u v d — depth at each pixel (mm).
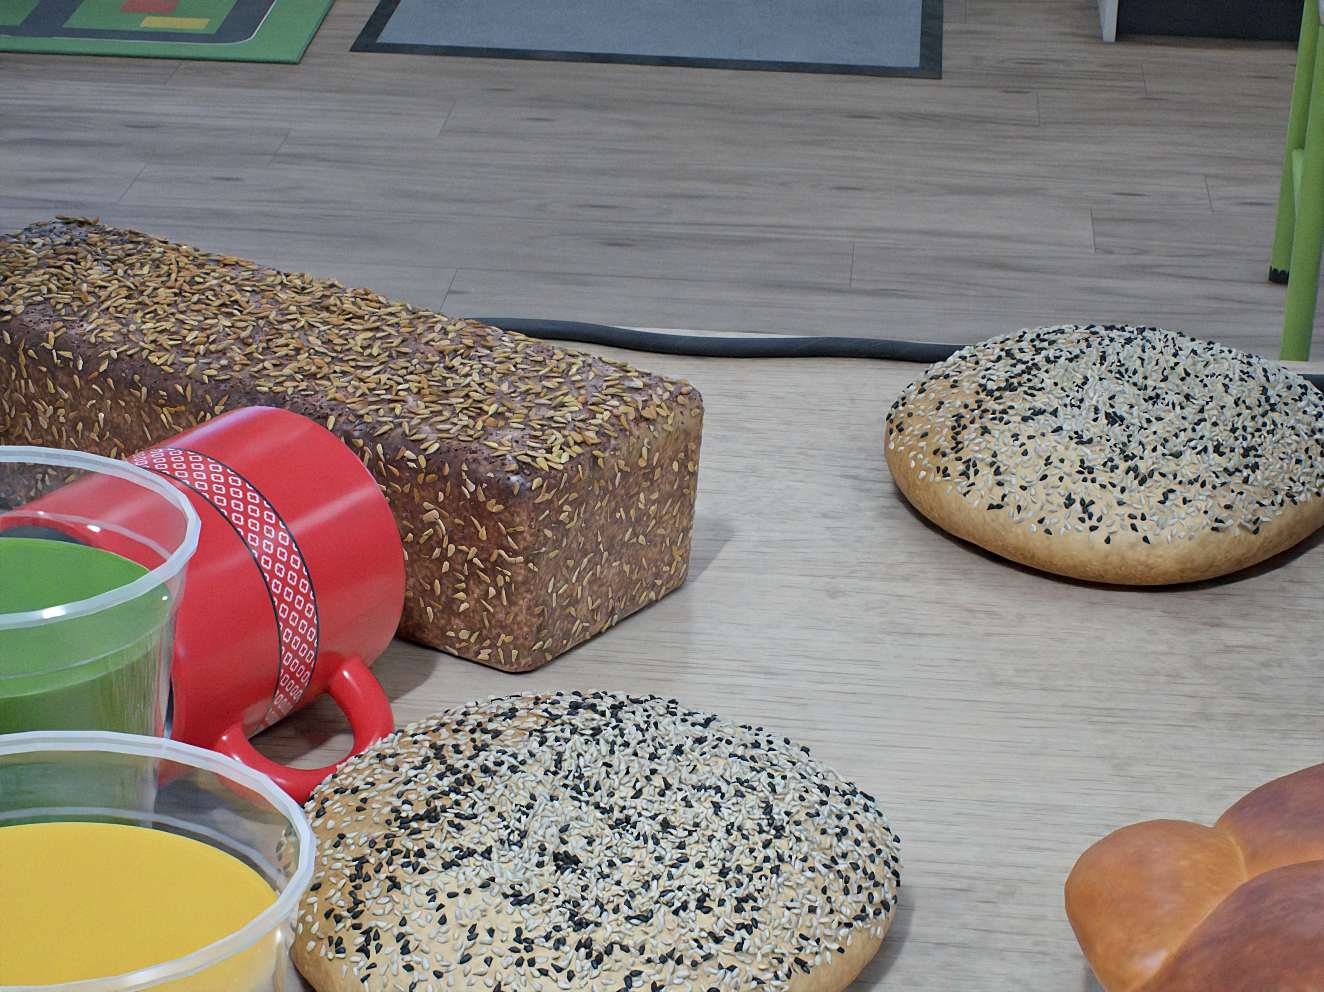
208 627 851
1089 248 4219
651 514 985
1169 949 744
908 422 1068
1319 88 3582
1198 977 729
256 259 4095
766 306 3988
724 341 1197
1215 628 1000
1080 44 5112
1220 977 725
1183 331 3946
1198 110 4799
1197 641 991
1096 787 905
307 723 927
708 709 941
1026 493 1021
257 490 883
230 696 861
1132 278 4117
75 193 4313
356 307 1043
